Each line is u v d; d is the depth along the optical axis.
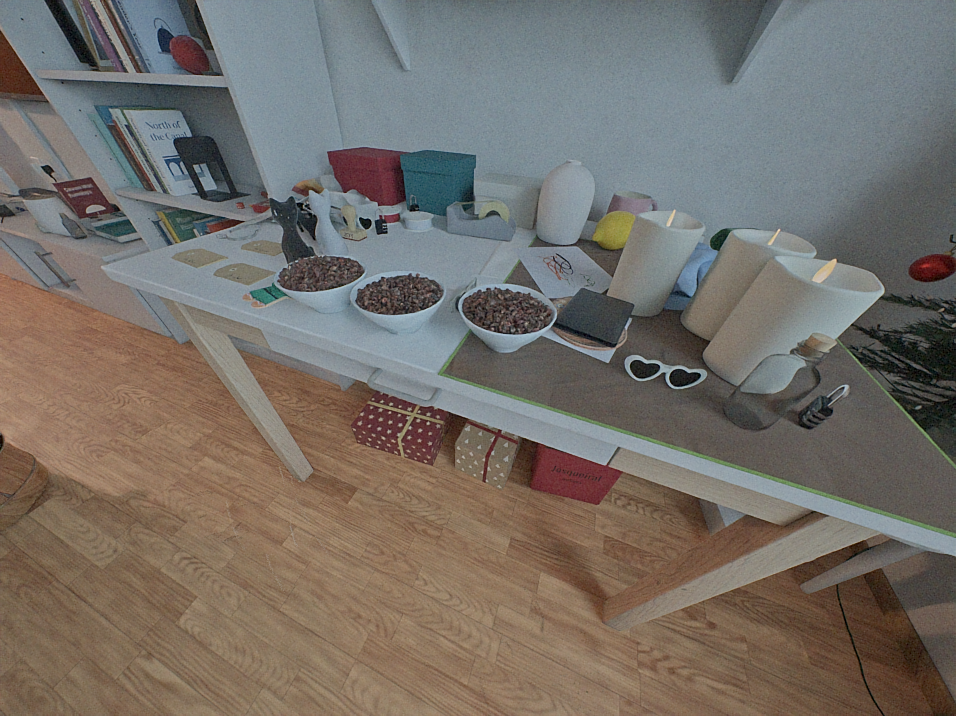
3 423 1.072
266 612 0.719
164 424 1.103
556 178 0.569
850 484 0.245
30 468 0.858
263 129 0.704
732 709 0.634
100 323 1.543
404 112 0.821
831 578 0.737
